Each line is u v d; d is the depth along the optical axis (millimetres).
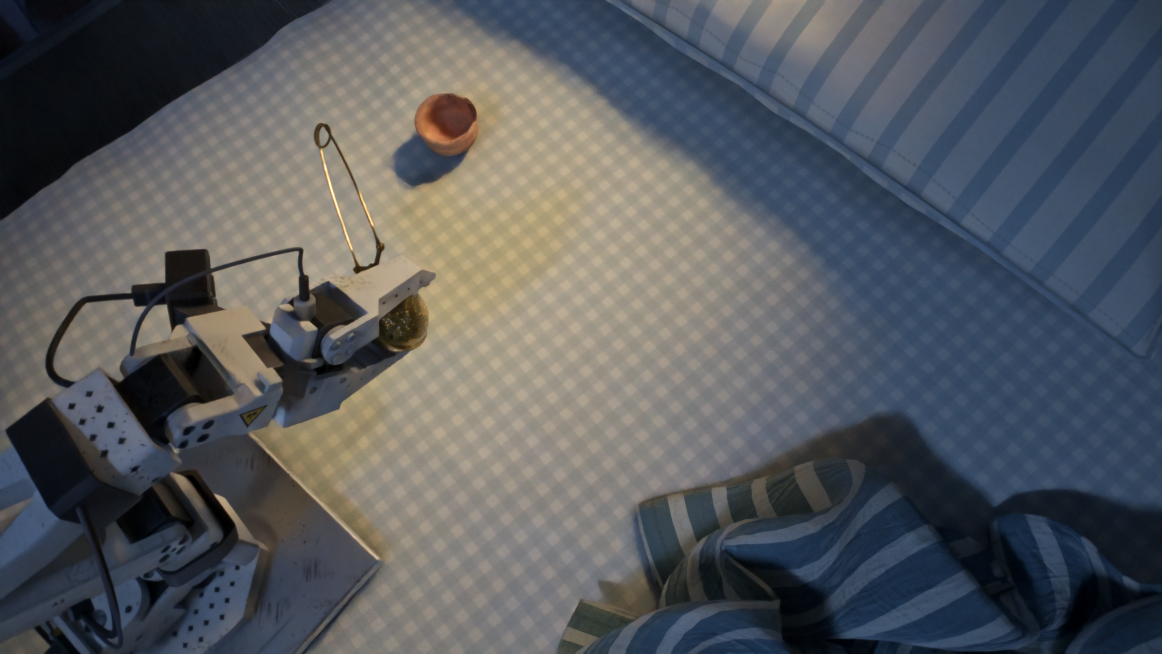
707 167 700
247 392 419
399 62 753
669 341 649
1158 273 559
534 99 735
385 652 582
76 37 1462
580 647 528
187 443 406
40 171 1369
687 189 694
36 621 423
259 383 426
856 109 615
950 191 594
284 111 746
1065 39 575
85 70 1436
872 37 607
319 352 460
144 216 719
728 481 609
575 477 615
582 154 711
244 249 699
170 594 530
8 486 388
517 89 740
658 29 684
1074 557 555
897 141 600
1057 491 594
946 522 590
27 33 1483
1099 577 545
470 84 745
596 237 684
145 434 387
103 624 516
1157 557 575
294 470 632
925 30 596
